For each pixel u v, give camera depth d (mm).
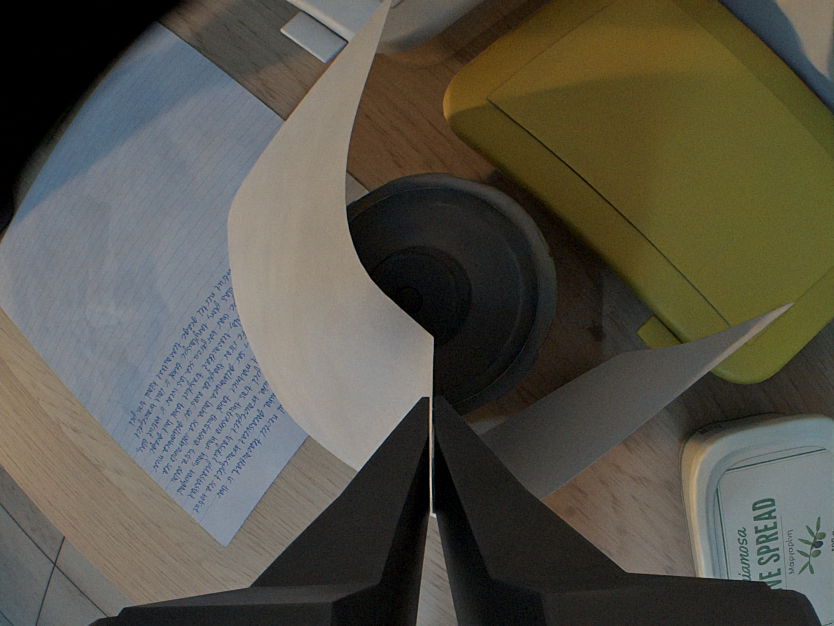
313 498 335
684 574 385
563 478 132
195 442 309
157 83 205
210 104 223
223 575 346
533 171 232
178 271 265
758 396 343
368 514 83
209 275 270
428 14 161
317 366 143
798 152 236
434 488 122
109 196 231
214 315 281
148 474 311
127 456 304
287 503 334
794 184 243
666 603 56
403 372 130
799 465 298
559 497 355
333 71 152
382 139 257
